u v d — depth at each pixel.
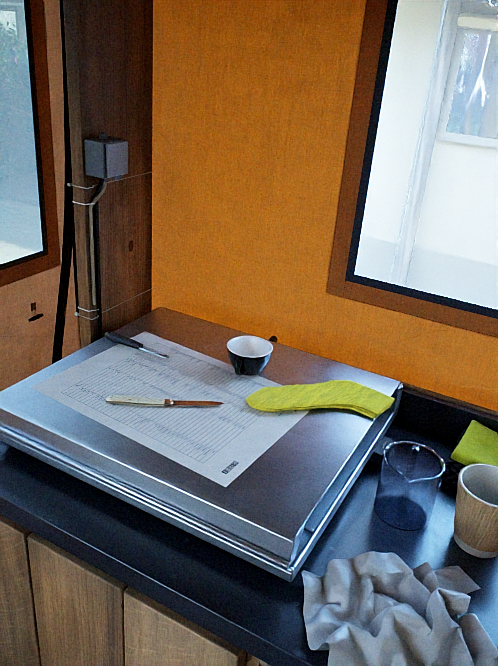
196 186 1.419
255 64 1.239
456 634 0.750
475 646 0.750
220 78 1.295
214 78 1.303
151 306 1.506
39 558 0.968
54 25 1.355
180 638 0.855
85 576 0.919
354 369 1.212
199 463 0.915
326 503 0.943
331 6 1.132
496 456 1.072
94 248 1.262
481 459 1.046
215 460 0.924
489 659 0.729
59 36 1.374
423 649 0.734
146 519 0.947
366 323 1.327
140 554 0.884
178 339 1.274
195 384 1.117
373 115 1.160
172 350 1.228
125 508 0.966
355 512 0.995
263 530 0.815
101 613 0.934
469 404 1.180
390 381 1.179
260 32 1.208
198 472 0.896
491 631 0.809
